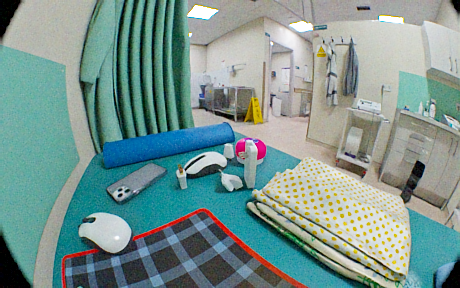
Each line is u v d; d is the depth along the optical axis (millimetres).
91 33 311
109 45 419
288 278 105
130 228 146
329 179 265
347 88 1437
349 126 1562
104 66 455
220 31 3795
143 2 543
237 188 278
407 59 680
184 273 111
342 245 113
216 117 4026
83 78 356
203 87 5728
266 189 235
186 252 140
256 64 3283
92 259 77
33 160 88
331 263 104
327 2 1544
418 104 704
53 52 130
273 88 6897
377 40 942
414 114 622
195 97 5659
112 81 525
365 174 1142
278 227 177
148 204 217
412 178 588
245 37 3350
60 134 225
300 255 136
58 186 171
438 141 389
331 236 130
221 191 273
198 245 154
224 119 3782
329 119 1865
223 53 4332
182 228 178
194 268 120
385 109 1131
